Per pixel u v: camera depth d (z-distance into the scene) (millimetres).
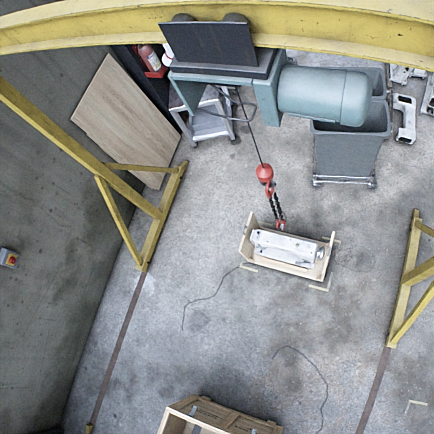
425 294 1647
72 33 821
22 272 2071
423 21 437
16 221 1956
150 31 741
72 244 2495
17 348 2100
